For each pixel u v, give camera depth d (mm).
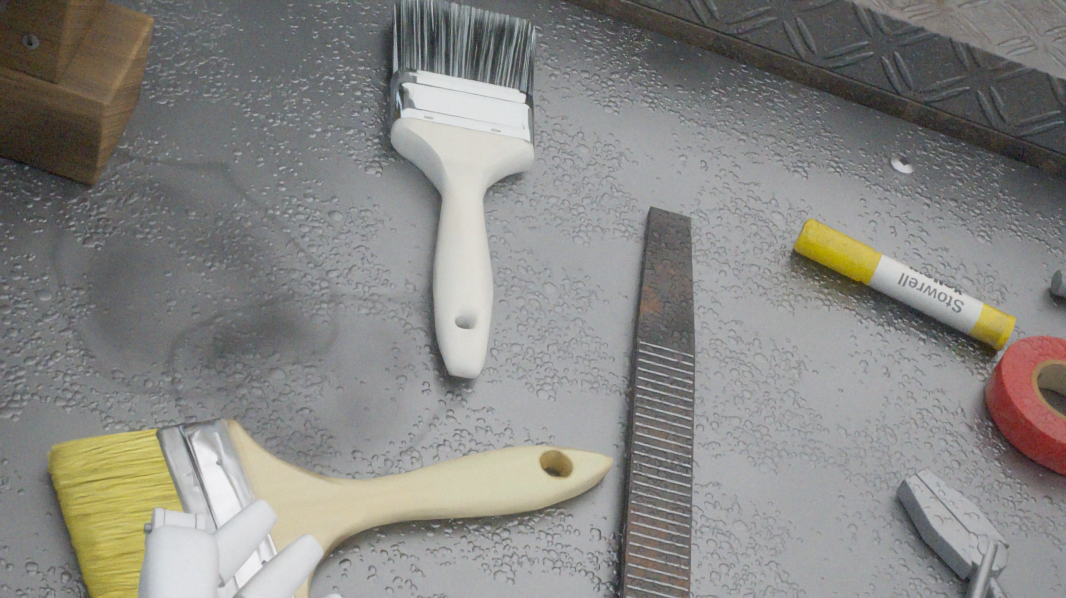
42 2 864
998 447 984
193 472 818
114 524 789
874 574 903
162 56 1012
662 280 988
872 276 1028
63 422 835
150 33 947
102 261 904
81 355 863
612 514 884
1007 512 954
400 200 987
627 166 1053
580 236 1005
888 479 947
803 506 920
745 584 878
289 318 912
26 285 881
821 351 996
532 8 1126
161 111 983
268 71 1026
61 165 927
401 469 869
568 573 855
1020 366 1000
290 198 966
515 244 988
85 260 902
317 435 869
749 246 1036
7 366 847
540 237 996
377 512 833
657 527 870
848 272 1031
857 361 998
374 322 925
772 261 1033
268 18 1056
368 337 917
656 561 855
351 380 896
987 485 963
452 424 895
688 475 897
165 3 1041
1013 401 980
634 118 1083
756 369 974
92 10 918
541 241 995
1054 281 1079
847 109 1144
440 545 846
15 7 868
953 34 1119
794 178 1086
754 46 1145
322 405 882
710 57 1141
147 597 509
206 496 811
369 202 980
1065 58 1135
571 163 1042
